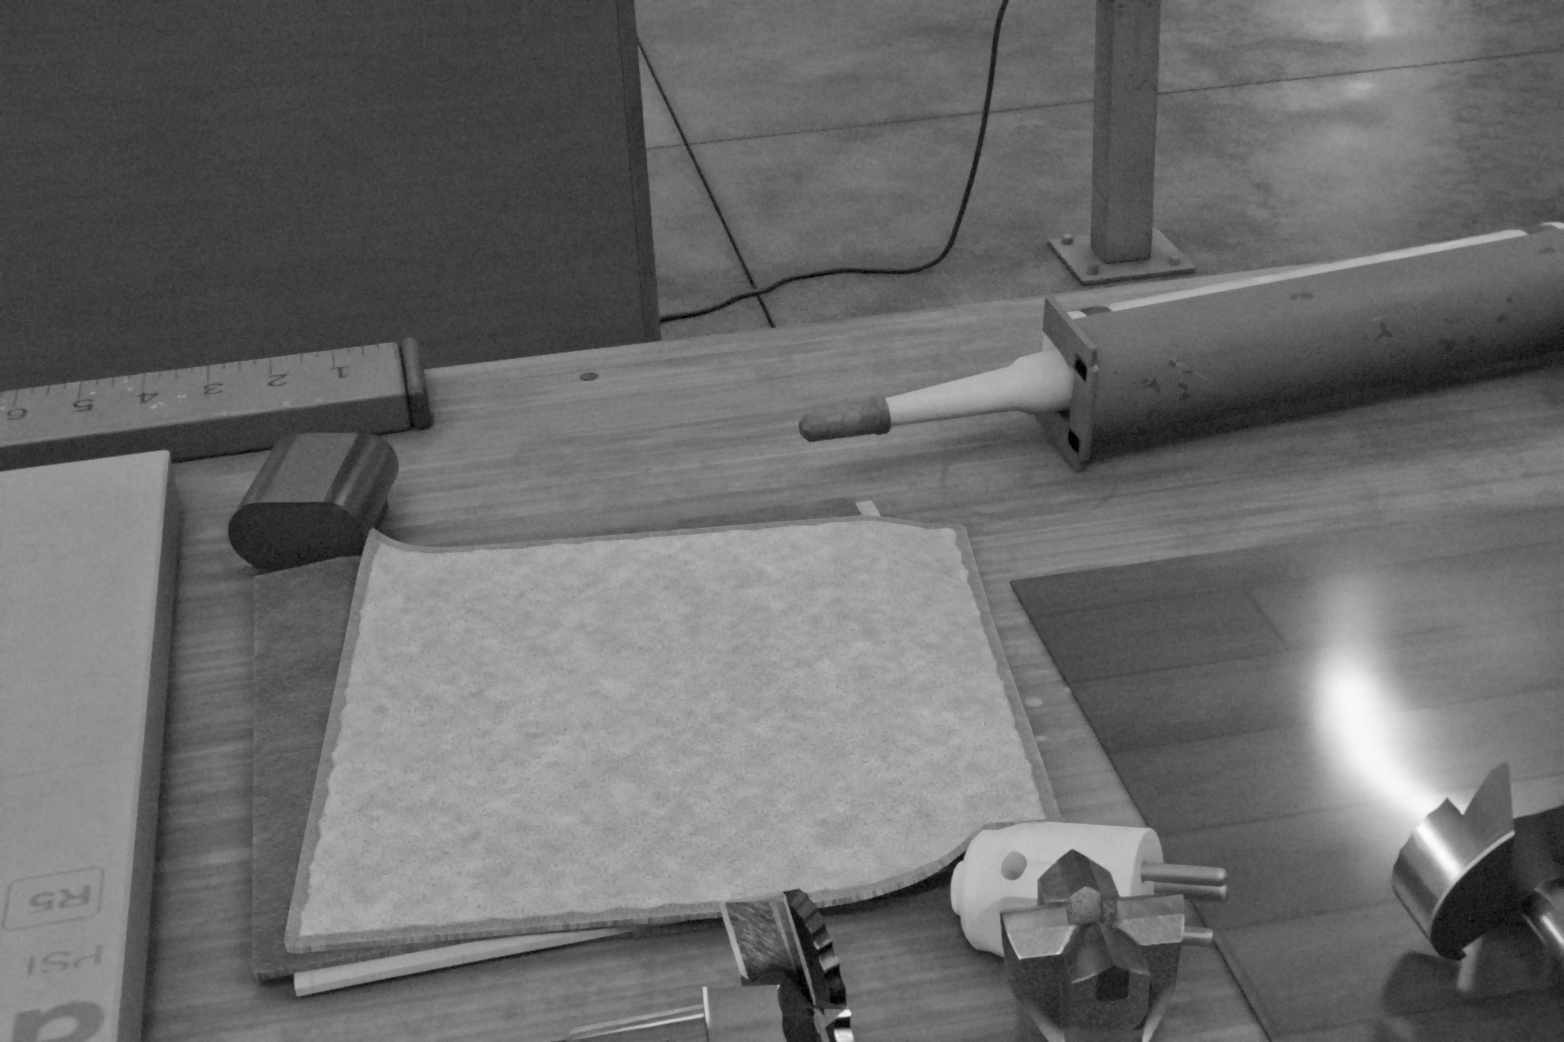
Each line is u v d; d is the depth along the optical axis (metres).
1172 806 0.623
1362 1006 0.546
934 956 0.573
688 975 0.571
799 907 0.527
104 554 0.734
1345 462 0.807
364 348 0.896
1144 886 0.555
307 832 0.619
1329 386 0.822
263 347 2.345
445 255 2.334
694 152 3.904
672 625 0.709
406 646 0.706
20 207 2.226
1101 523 0.775
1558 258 0.837
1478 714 0.656
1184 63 4.228
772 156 3.865
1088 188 3.645
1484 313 0.827
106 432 0.841
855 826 0.609
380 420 0.862
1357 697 0.667
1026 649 0.703
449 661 0.696
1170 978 0.489
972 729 0.647
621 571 0.742
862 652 0.689
